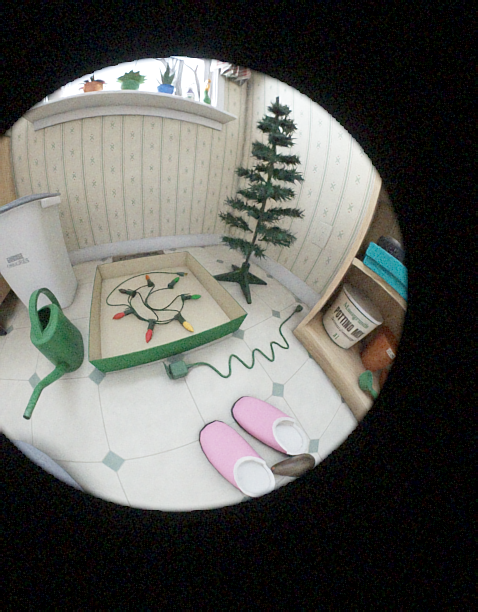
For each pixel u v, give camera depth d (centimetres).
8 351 25.8
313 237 45.6
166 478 11.3
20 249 26.4
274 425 16.7
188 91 29.2
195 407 25.6
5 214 18.4
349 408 13.1
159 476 11.6
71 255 71.4
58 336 24.9
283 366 32.3
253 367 33.4
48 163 36.3
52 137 28.4
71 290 50.2
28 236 25.9
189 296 53.9
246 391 28.0
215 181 74.7
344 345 24.7
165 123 44.0
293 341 39.1
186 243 96.9
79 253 73.0
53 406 19.4
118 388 27.9
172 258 70.3
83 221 63.9
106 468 11.2
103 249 78.0
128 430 19.9
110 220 70.0
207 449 15.7
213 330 35.7
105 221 69.2
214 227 97.0
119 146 46.3
